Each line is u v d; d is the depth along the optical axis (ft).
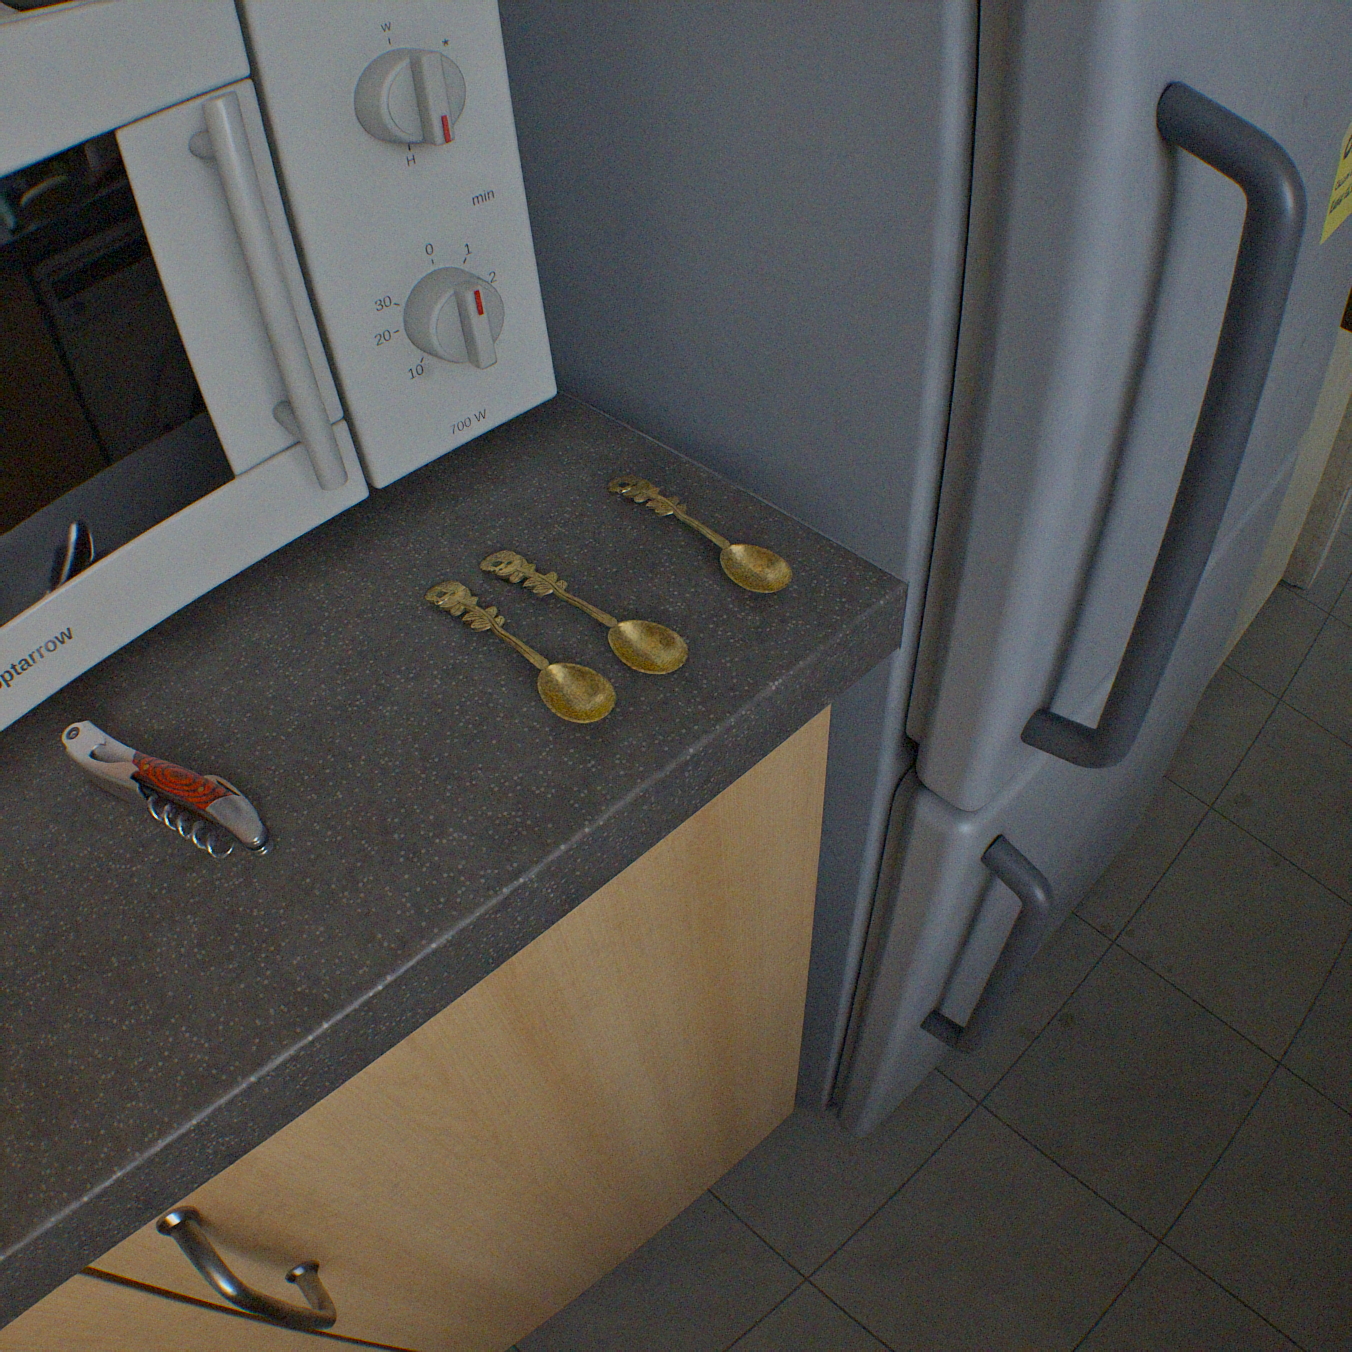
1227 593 2.612
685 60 1.139
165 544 1.161
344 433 1.279
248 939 0.929
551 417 1.569
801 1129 3.521
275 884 0.976
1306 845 4.149
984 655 1.403
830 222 1.148
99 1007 0.869
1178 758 4.599
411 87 0.976
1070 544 1.262
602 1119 1.837
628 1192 2.301
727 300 1.384
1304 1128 3.190
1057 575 1.288
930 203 1.017
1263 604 5.322
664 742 1.081
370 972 0.901
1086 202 0.871
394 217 1.143
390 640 1.225
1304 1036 3.479
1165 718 2.873
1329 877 4.005
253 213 0.880
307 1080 0.884
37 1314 0.894
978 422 1.172
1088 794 2.466
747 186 1.212
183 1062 0.830
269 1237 1.192
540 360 1.454
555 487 1.429
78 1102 0.790
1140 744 2.731
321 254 1.102
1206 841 4.244
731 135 1.173
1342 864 4.042
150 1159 0.763
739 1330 2.969
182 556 1.190
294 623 1.263
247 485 1.210
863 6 0.898
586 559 1.308
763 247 1.263
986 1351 2.805
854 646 1.218
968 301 1.106
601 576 1.281
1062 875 2.960
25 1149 0.748
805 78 1.026
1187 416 1.394
